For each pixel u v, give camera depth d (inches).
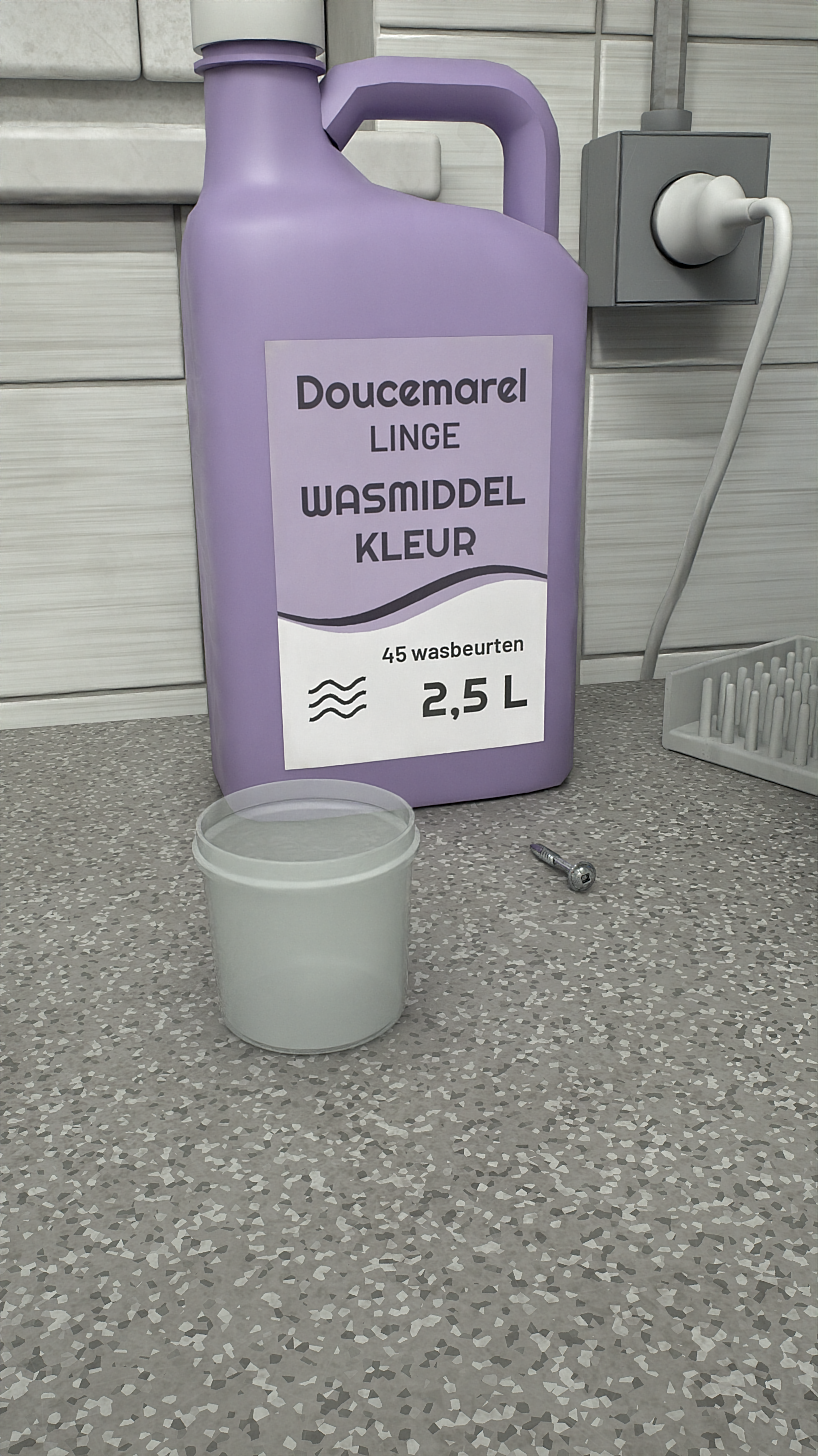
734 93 24.36
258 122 17.18
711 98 24.30
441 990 14.95
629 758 22.38
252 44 16.90
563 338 18.53
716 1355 9.75
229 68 17.06
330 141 17.90
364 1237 11.02
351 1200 11.48
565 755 20.80
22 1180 11.80
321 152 17.54
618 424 25.95
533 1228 11.10
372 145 22.53
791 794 20.67
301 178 17.39
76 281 22.92
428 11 22.75
